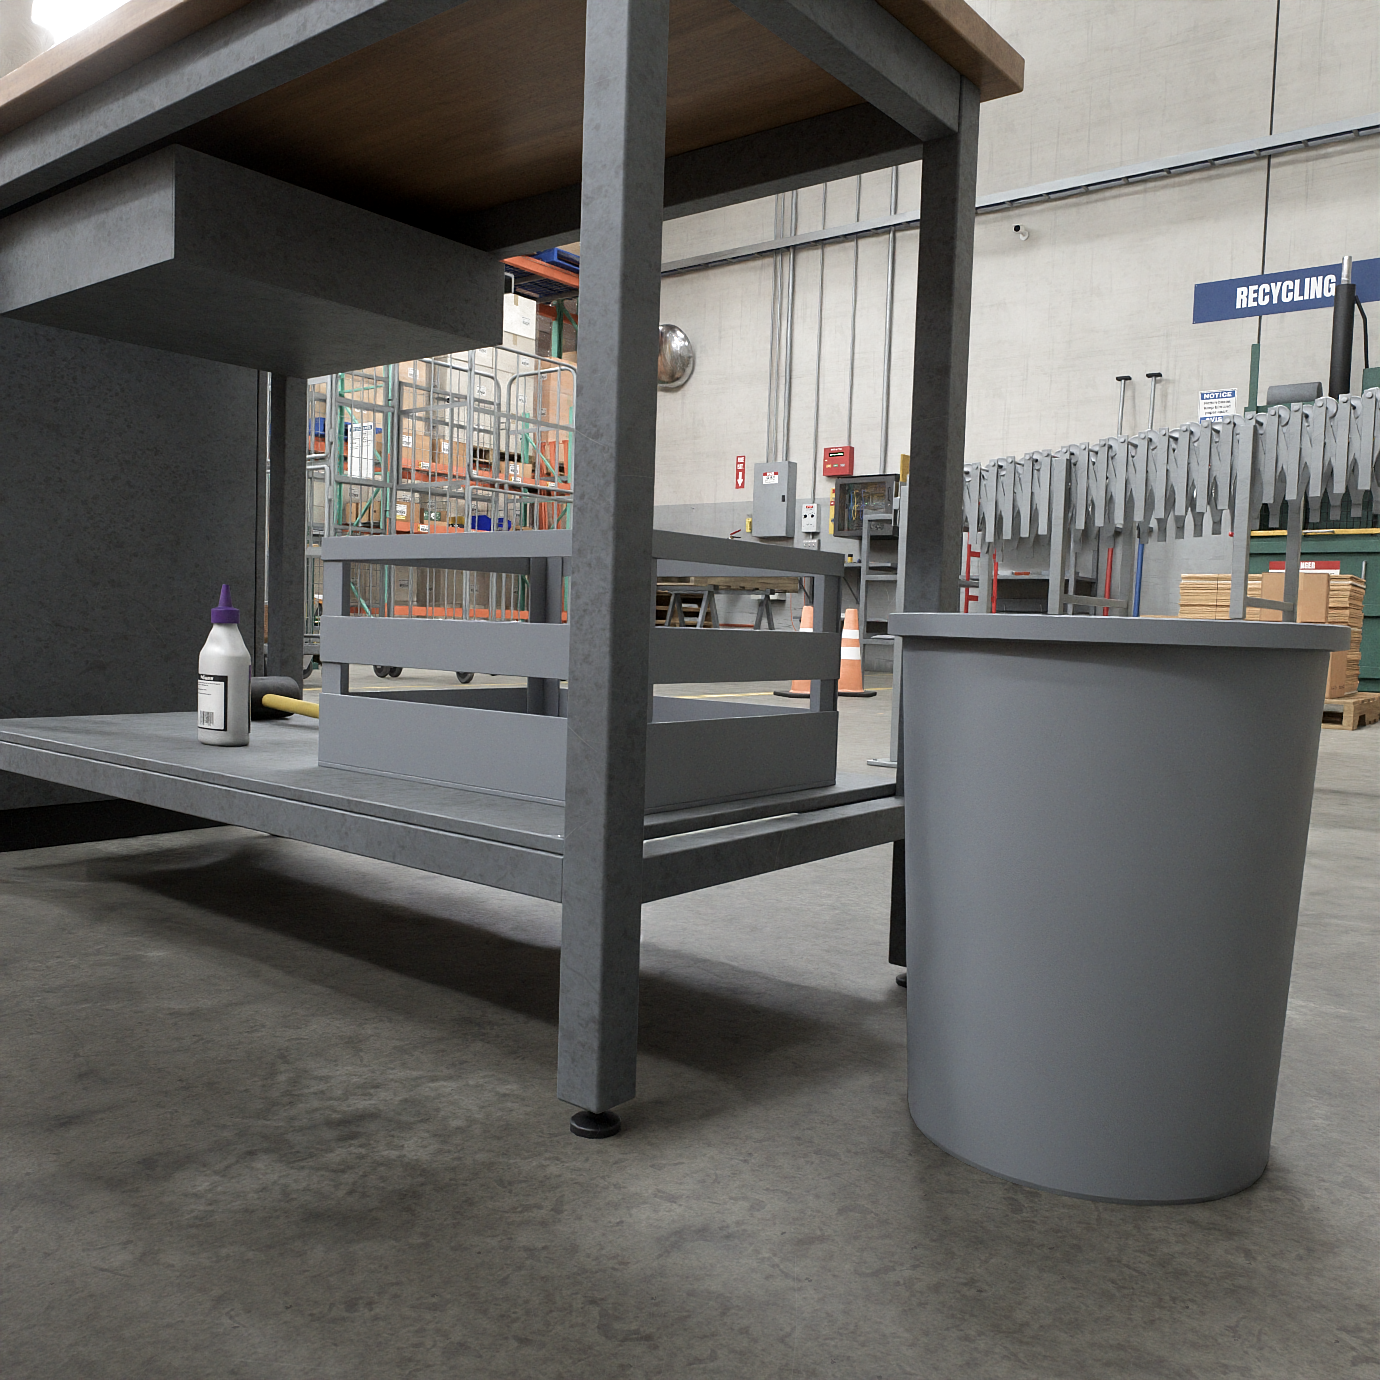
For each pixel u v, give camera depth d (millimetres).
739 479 11024
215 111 1116
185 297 1350
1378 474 2810
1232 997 729
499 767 991
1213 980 723
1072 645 711
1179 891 713
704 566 1228
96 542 1729
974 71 1103
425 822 902
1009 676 735
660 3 775
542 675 957
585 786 792
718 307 11133
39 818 1694
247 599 1922
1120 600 3139
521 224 1477
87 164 1261
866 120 1173
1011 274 9350
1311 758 752
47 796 1697
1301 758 738
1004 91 1142
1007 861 744
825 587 1109
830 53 964
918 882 820
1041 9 9153
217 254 1236
